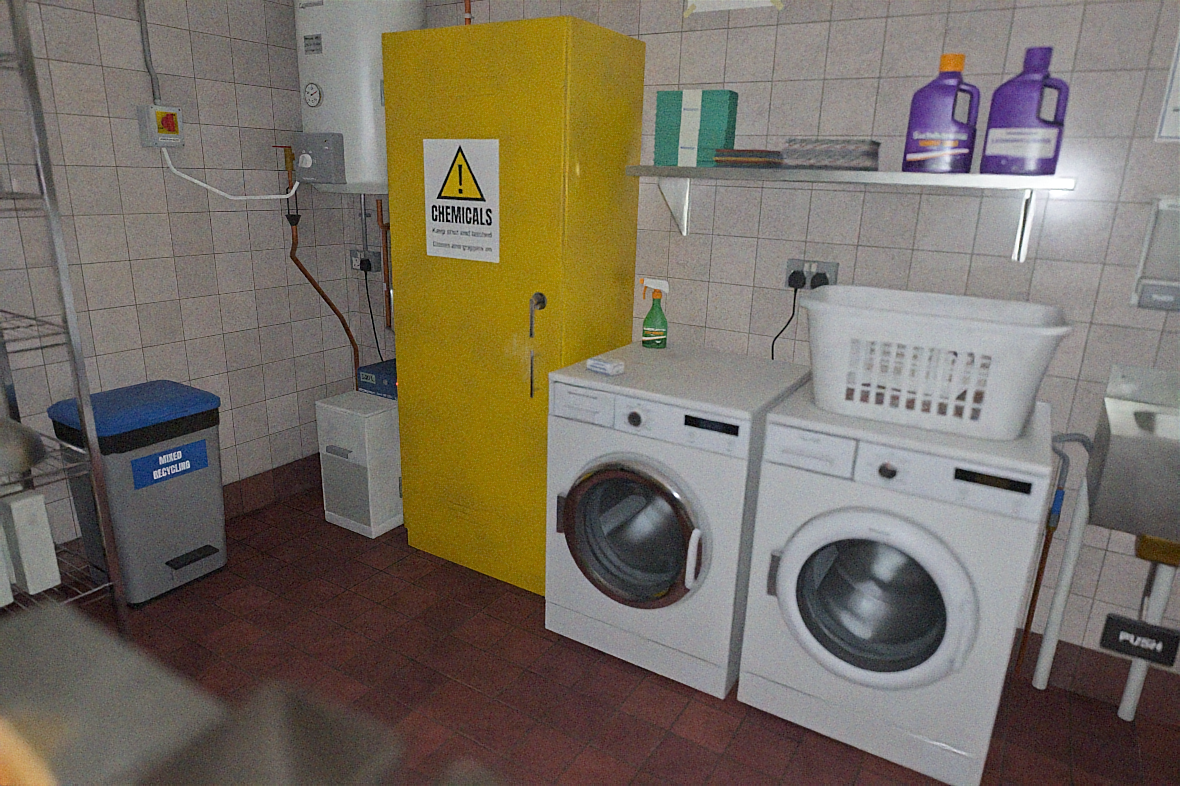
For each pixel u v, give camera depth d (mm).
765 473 1820
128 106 2393
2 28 2076
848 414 1782
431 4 2738
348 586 2537
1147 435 1610
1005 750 1890
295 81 2891
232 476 2959
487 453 2472
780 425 1771
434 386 2530
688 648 2040
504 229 2224
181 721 667
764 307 2339
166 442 2323
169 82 2489
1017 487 1526
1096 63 1769
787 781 1772
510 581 2585
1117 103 1765
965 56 1905
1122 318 1858
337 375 3327
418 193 2369
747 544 1950
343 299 3281
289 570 2624
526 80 2066
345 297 3289
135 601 2356
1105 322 1878
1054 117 1705
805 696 1907
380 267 3183
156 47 2434
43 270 2269
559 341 2215
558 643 2267
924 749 1769
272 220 2913
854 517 1691
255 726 538
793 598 1812
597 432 2033
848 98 2073
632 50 2274
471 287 2343
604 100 2188
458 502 2599
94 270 2393
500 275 2271
